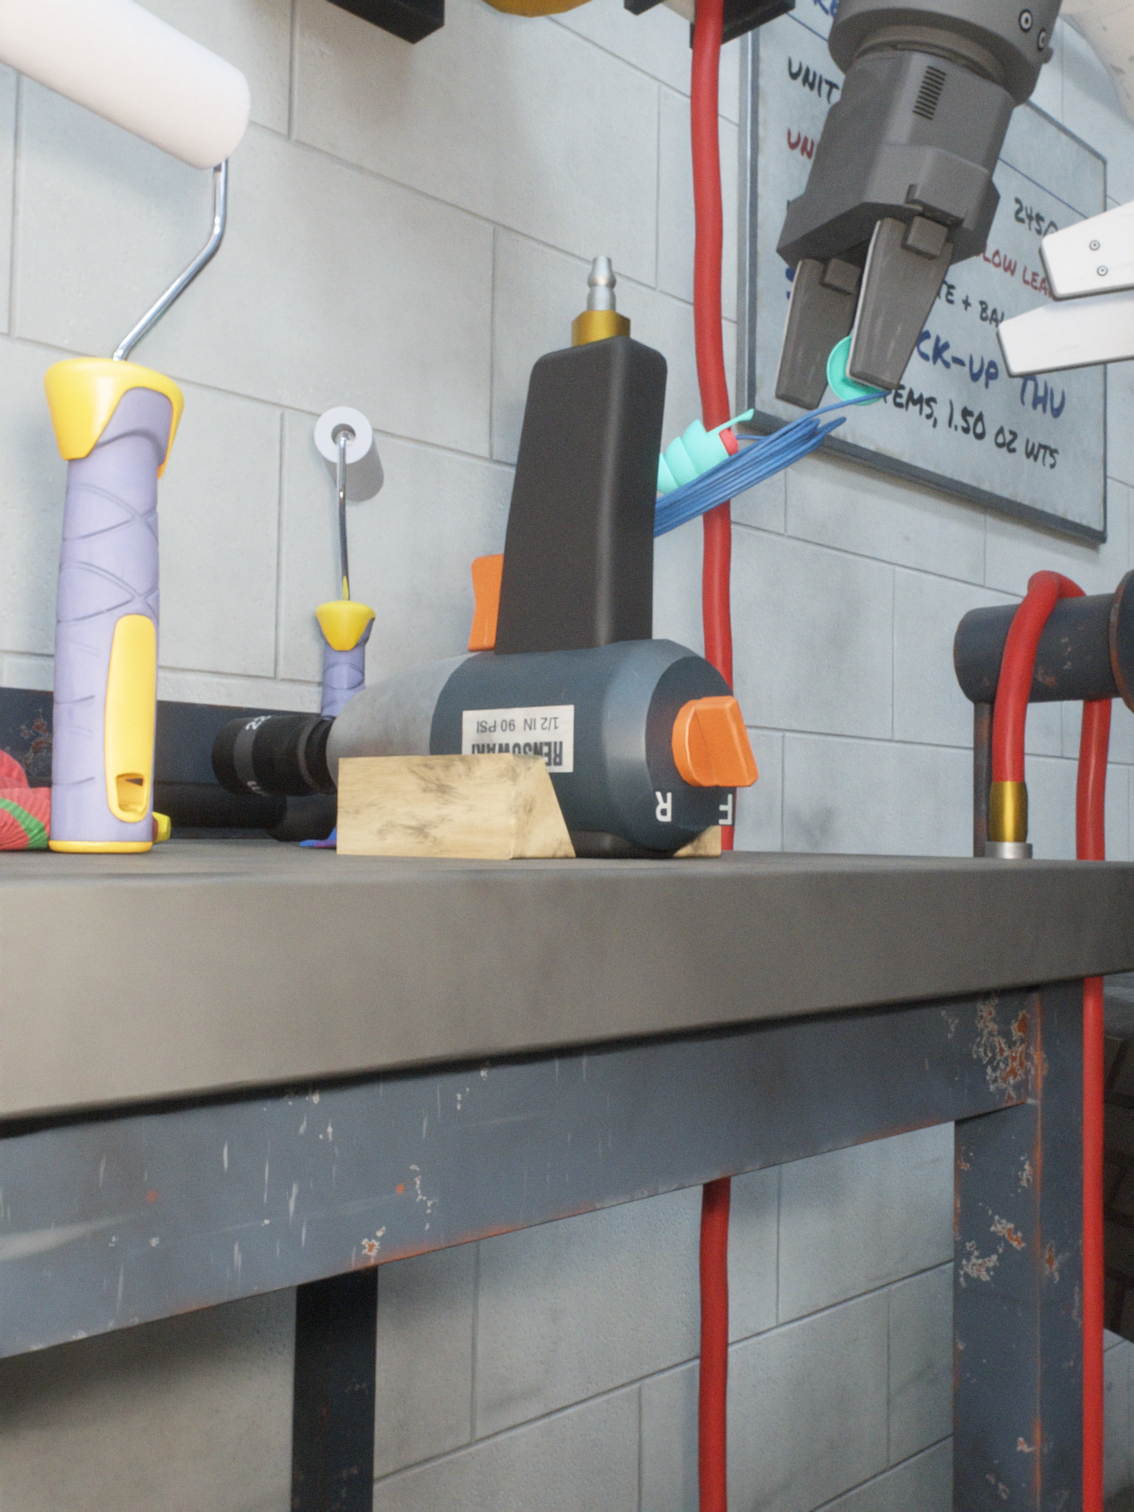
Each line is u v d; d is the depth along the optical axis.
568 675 0.481
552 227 1.243
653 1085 0.423
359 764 0.496
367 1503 0.945
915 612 1.642
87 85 0.428
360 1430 0.942
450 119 1.163
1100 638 0.724
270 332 1.038
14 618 0.901
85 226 0.939
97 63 0.423
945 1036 0.539
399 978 0.314
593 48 1.283
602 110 1.290
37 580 0.912
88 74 0.424
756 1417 1.408
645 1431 1.295
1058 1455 0.584
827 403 1.501
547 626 0.504
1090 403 1.933
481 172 1.186
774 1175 1.436
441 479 1.149
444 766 0.470
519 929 0.340
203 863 0.347
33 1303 0.291
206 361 1.001
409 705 0.522
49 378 0.426
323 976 0.300
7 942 0.253
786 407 1.451
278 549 1.039
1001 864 0.507
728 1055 0.448
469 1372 1.151
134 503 0.432
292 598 1.047
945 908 0.475
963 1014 0.548
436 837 0.471
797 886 0.418
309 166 1.065
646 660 0.472
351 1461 0.937
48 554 0.917
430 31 1.116
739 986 0.398
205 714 0.937
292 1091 0.335
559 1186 0.395
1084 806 0.803
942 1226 1.656
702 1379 0.783
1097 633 0.726
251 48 1.032
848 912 0.435
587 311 0.508
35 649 0.910
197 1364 0.980
